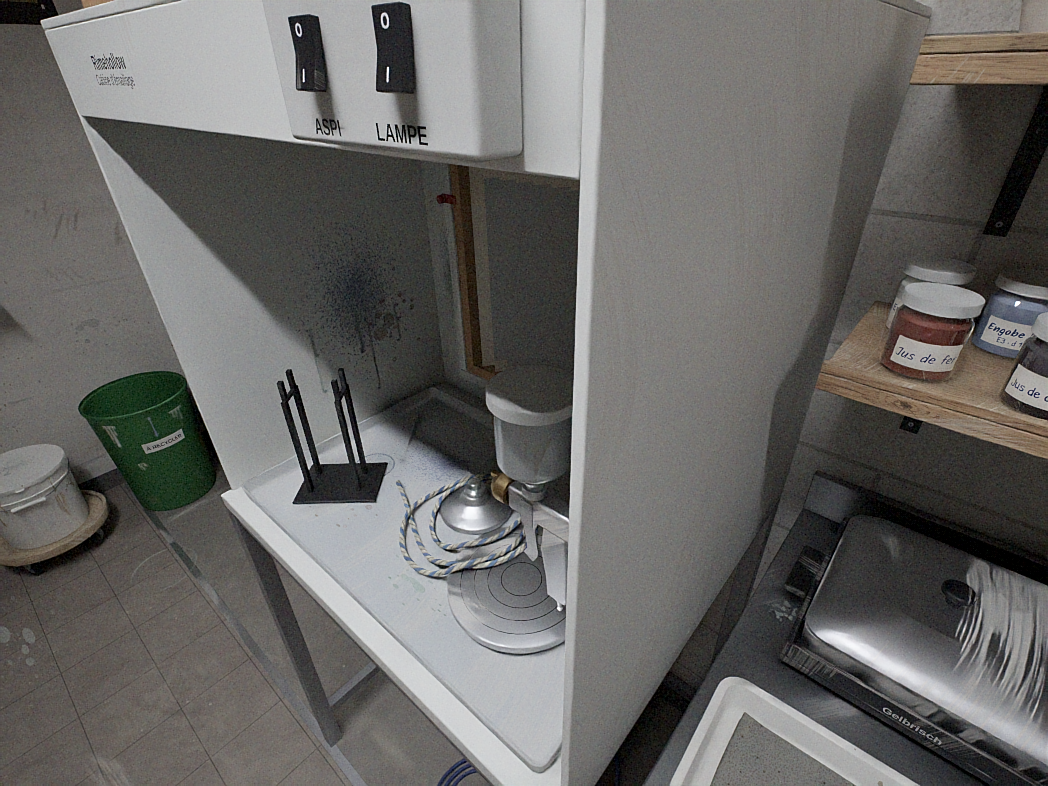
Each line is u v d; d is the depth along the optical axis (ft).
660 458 1.325
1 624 5.805
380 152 1.020
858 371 1.852
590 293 0.826
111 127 2.271
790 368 2.202
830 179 1.691
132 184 2.390
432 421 3.861
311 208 3.050
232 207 2.733
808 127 1.355
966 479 2.590
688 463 1.526
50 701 5.082
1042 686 1.897
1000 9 1.904
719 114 0.953
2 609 5.969
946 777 1.960
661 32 0.736
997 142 2.047
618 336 0.937
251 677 5.262
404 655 2.326
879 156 2.162
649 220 0.885
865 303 2.567
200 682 5.225
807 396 2.791
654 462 1.301
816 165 1.521
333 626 5.738
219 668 5.346
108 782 4.493
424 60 0.724
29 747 4.735
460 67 0.689
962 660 1.979
